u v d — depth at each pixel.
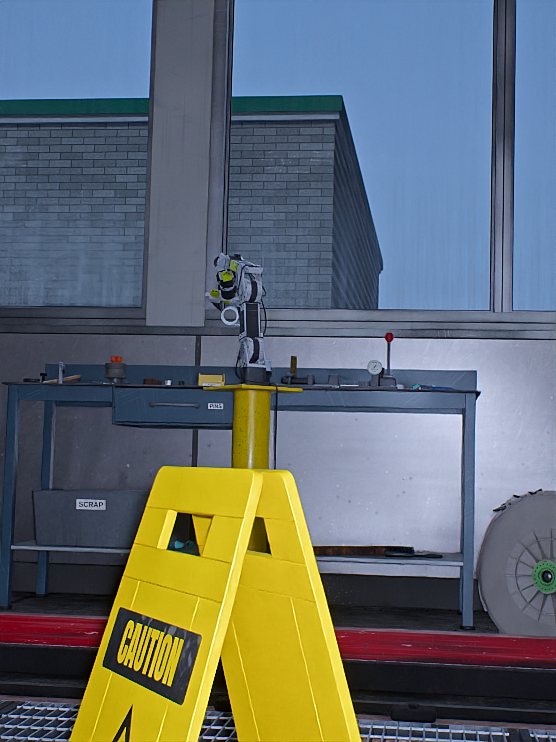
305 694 1.114
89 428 5.345
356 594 5.076
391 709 2.820
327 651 1.054
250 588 1.172
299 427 5.221
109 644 1.196
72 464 5.341
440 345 5.171
